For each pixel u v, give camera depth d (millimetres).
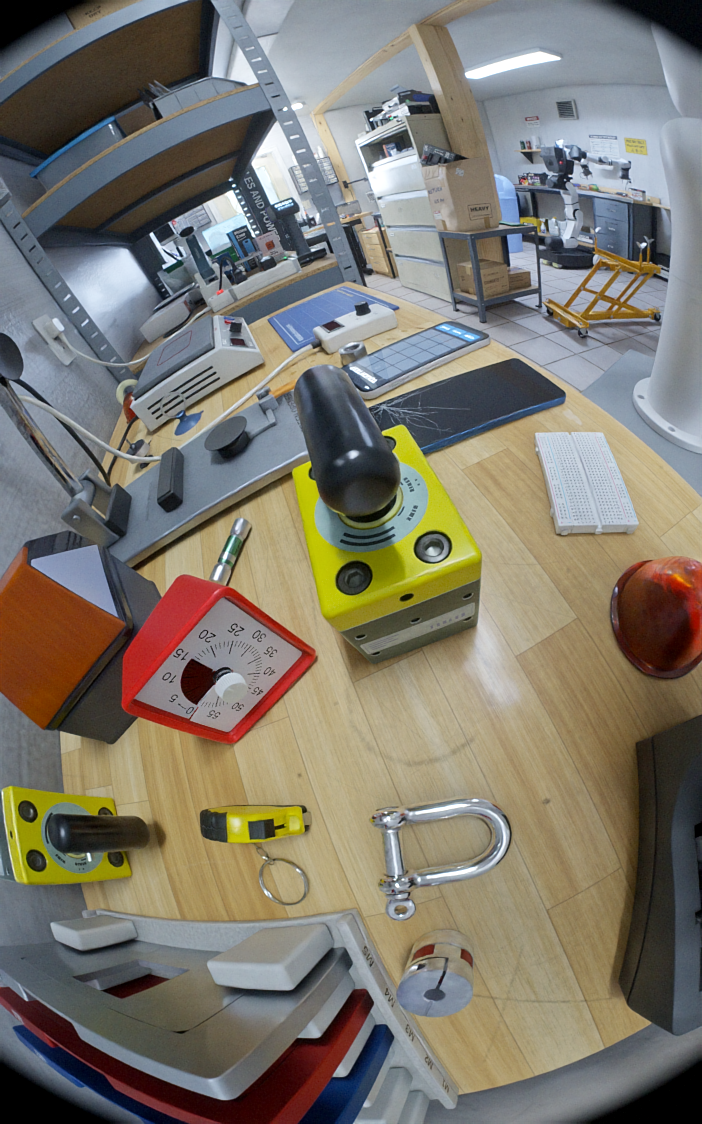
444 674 166
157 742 191
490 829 119
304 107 1547
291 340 447
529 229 1415
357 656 185
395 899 100
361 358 338
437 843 122
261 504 274
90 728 178
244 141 501
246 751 173
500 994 61
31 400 227
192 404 447
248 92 217
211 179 792
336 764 157
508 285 1790
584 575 166
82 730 174
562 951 67
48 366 381
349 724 167
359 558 130
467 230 1480
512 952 76
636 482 180
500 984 66
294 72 777
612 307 1561
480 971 74
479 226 1462
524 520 195
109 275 717
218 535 272
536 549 184
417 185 1488
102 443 306
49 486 340
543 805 116
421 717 158
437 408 257
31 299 337
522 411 232
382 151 1591
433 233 1793
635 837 89
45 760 191
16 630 133
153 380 391
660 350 206
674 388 207
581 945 65
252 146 528
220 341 407
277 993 57
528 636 161
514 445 227
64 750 207
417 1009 51
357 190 2838
